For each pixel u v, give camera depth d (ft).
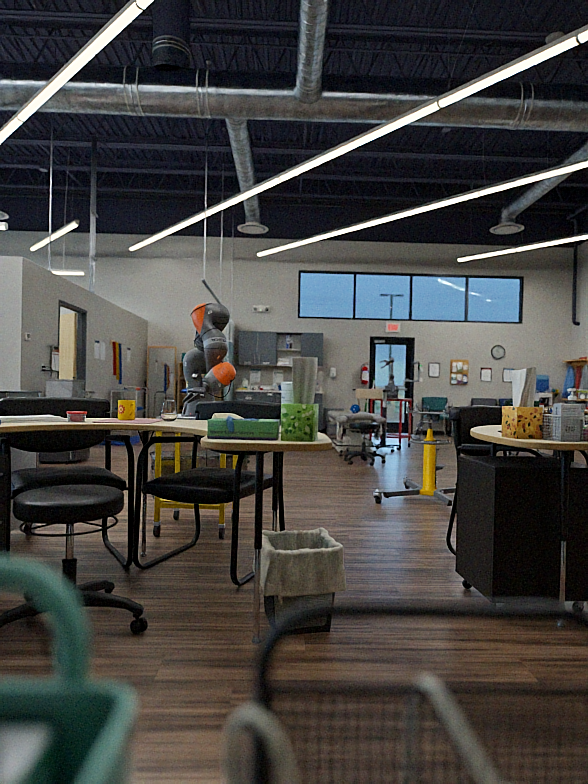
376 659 5.953
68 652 1.096
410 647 6.251
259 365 37.532
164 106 18.859
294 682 5.447
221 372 9.667
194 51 24.170
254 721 1.090
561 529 6.901
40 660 5.772
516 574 7.114
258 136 32.141
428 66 24.698
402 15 21.575
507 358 38.630
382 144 32.699
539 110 18.992
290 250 38.097
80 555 9.380
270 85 18.541
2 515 7.263
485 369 38.561
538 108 18.954
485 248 38.514
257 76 18.571
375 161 35.163
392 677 5.584
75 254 37.650
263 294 38.067
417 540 10.807
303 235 38.116
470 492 7.820
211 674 5.565
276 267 38.078
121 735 0.984
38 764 0.990
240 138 21.698
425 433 38.488
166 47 18.528
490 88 18.783
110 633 6.440
